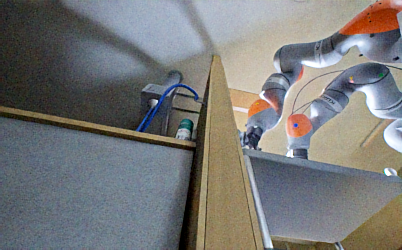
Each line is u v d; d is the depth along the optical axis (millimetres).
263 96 1037
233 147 485
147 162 535
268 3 1731
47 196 383
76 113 2412
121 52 1991
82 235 335
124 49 1974
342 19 1791
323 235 835
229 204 324
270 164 604
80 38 1922
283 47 1000
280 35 1876
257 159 593
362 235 3187
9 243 302
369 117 2368
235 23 1825
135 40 1924
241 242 269
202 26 1845
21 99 2317
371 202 701
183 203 442
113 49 1976
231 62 2031
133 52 1990
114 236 346
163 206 423
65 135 556
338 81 960
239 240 271
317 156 2737
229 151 466
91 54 2007
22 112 576
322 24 1816
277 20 1805
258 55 1986
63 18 1827
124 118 2441
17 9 1792
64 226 342
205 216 294
